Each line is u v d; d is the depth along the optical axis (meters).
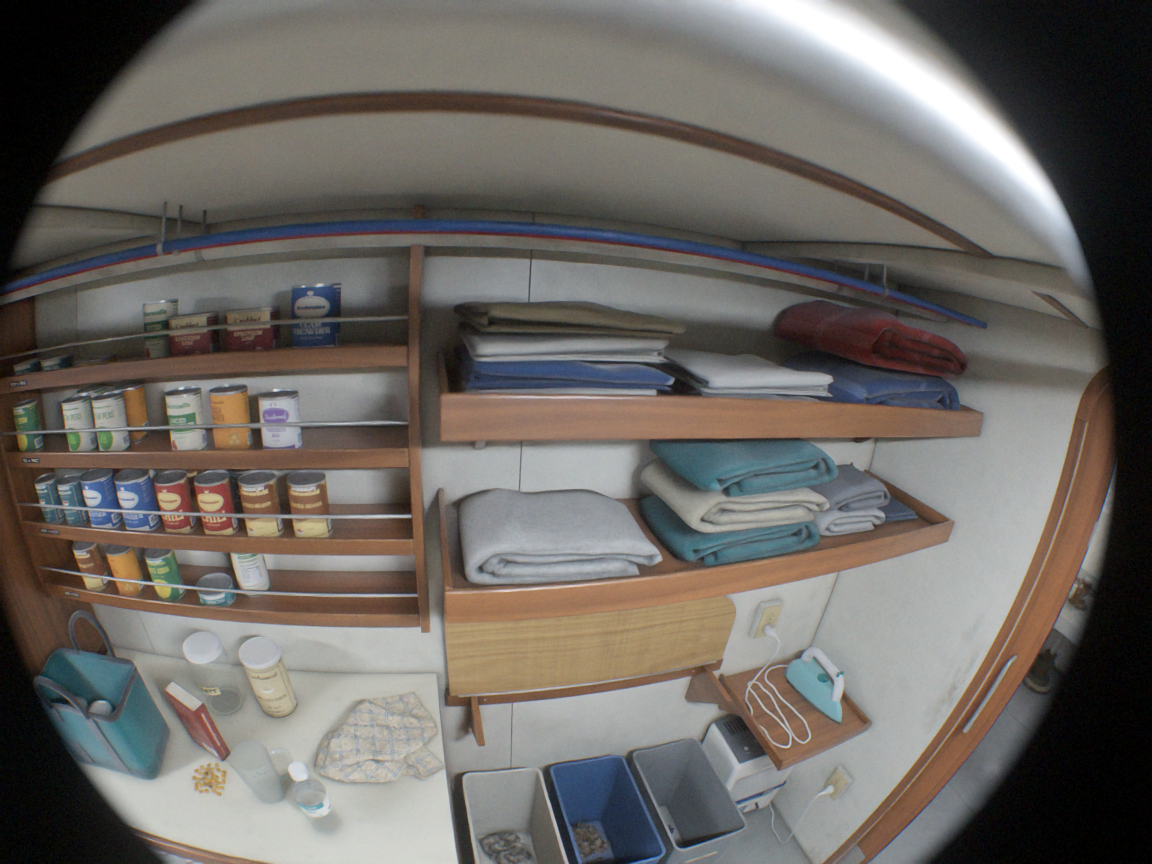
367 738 0.899
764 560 0.804
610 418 0.653
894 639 1.125
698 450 0.885
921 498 1.084
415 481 0.820
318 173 0.489
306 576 1.002
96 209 0.384
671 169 0.458
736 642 1.389
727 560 0.871
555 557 0.799
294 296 0.708
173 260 0.604
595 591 0.738
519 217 0.891
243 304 0.825
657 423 0.670
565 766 1.329
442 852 0.687
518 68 0.231
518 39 0.192
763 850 1.300
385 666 1.152
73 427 0.652
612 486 1.114
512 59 0.218
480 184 0.621
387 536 0.888
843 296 1.090
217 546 0.776
